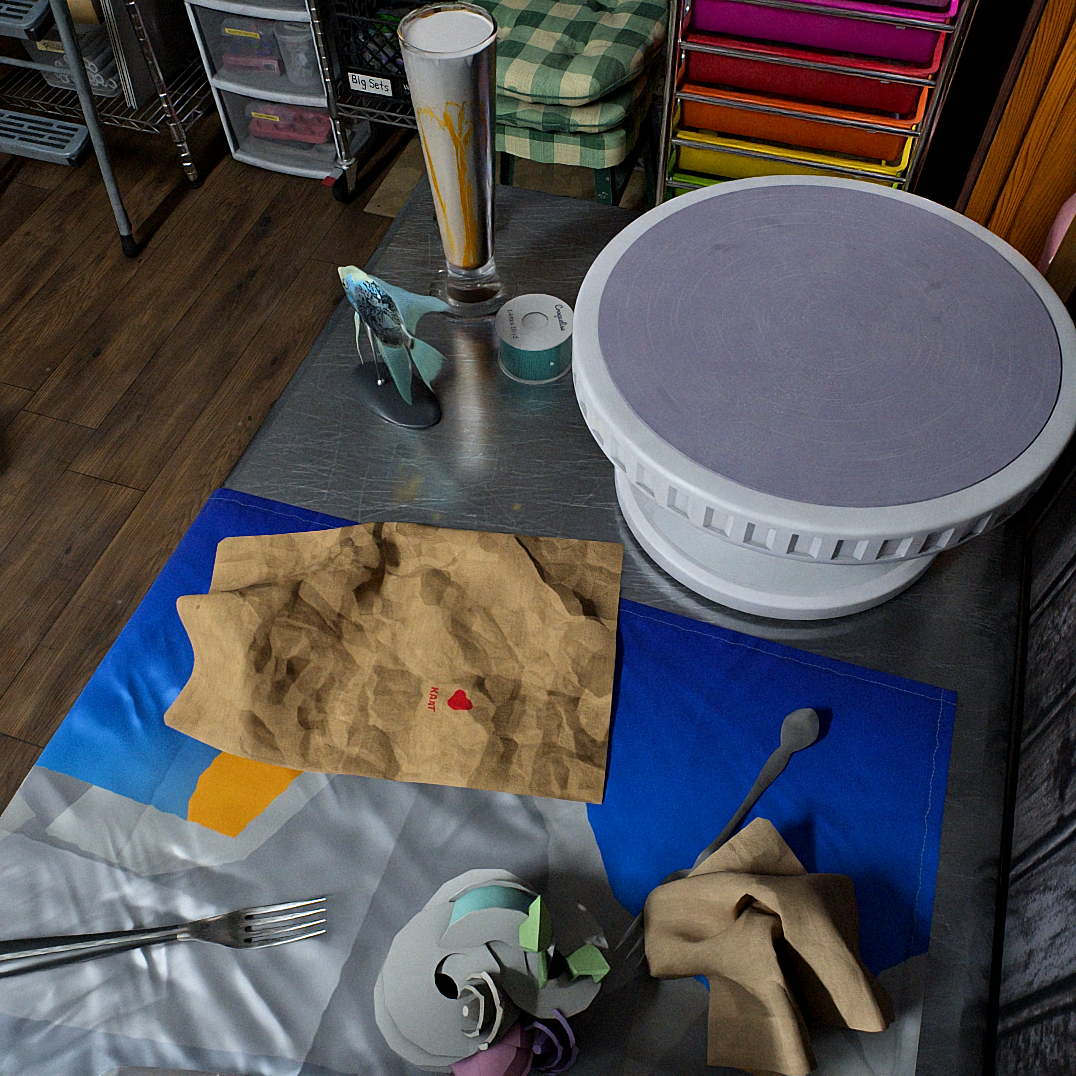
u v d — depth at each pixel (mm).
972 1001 553
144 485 1908
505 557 716
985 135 1570
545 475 769
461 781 625
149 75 2330
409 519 748
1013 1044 529
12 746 1607
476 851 604
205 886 595
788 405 589
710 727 646
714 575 683
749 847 578
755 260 663
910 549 557
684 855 599
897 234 675
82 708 665
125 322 2167
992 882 592
